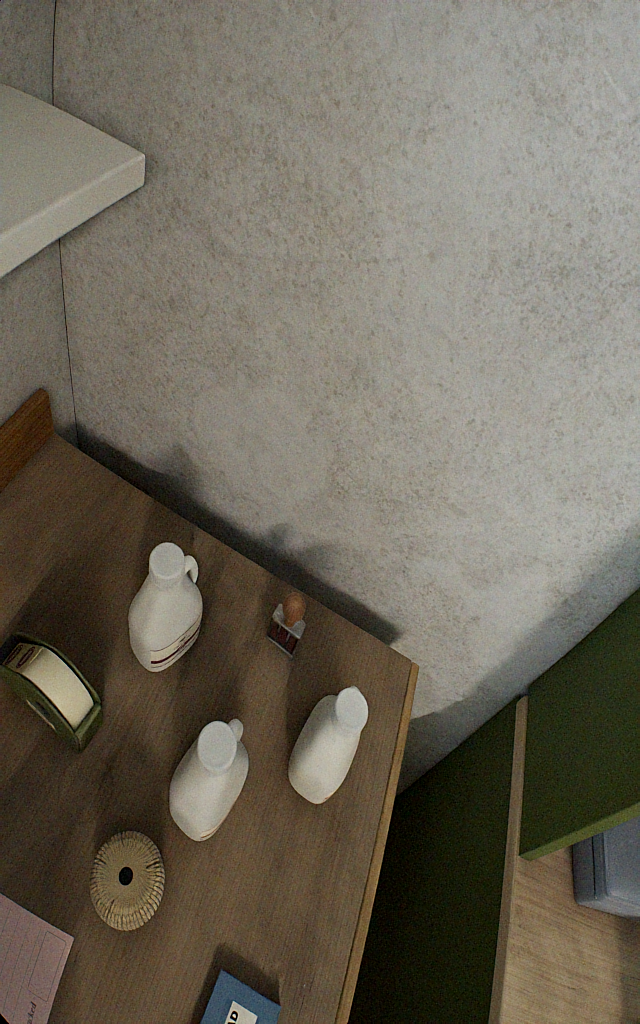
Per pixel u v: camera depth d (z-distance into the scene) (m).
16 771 0.486
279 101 0.436
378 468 0.652
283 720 0.634
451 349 0.526
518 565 0.671
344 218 0.482
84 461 0.716
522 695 0.838
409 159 0.433
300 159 0.462
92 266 0.609
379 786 0.635
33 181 0.281
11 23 0.380
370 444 0.634
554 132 0.384
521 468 0.582
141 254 0.577
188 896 0.493
